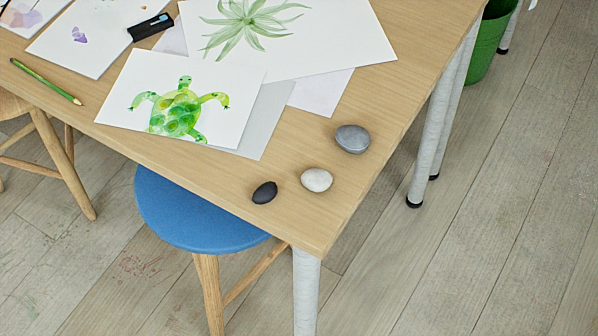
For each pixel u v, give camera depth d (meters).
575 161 1.797
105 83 0.968
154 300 1.559
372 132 0.913
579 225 1.675
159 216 1.173
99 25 1.037
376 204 1.718
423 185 1.627
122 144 0.902
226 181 0.866
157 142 0.904
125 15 1.051
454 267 1.610
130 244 1.648
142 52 1.000
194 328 1.518
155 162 0.884
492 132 1.856
